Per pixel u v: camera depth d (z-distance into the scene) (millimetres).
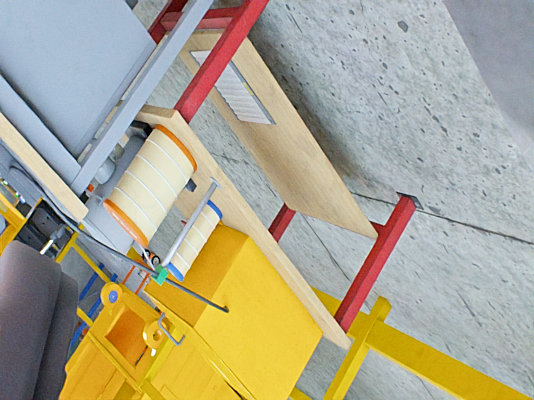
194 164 2262
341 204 2711
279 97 2426
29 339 89
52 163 1976
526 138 263
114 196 2192
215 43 2499
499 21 230
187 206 2844
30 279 96
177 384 5175
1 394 82
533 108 249
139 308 5754
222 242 2534
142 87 2089
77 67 2050
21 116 1921
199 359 5249
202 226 2463
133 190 2178
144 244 2215
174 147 2216
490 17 232
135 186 2182
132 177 2197
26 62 1976
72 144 2065
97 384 6227
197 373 5253
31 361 87
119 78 2118
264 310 2504
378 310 3762
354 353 3709
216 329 2409
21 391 84
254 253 2457
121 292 6035
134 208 2168
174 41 2127
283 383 2581
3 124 1871
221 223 2592
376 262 2648
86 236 2030
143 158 2212
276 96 2438
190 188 2464
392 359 3553
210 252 2552
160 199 2202
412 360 3447
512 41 233
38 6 1978
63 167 1993
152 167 2197
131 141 2458
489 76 253
